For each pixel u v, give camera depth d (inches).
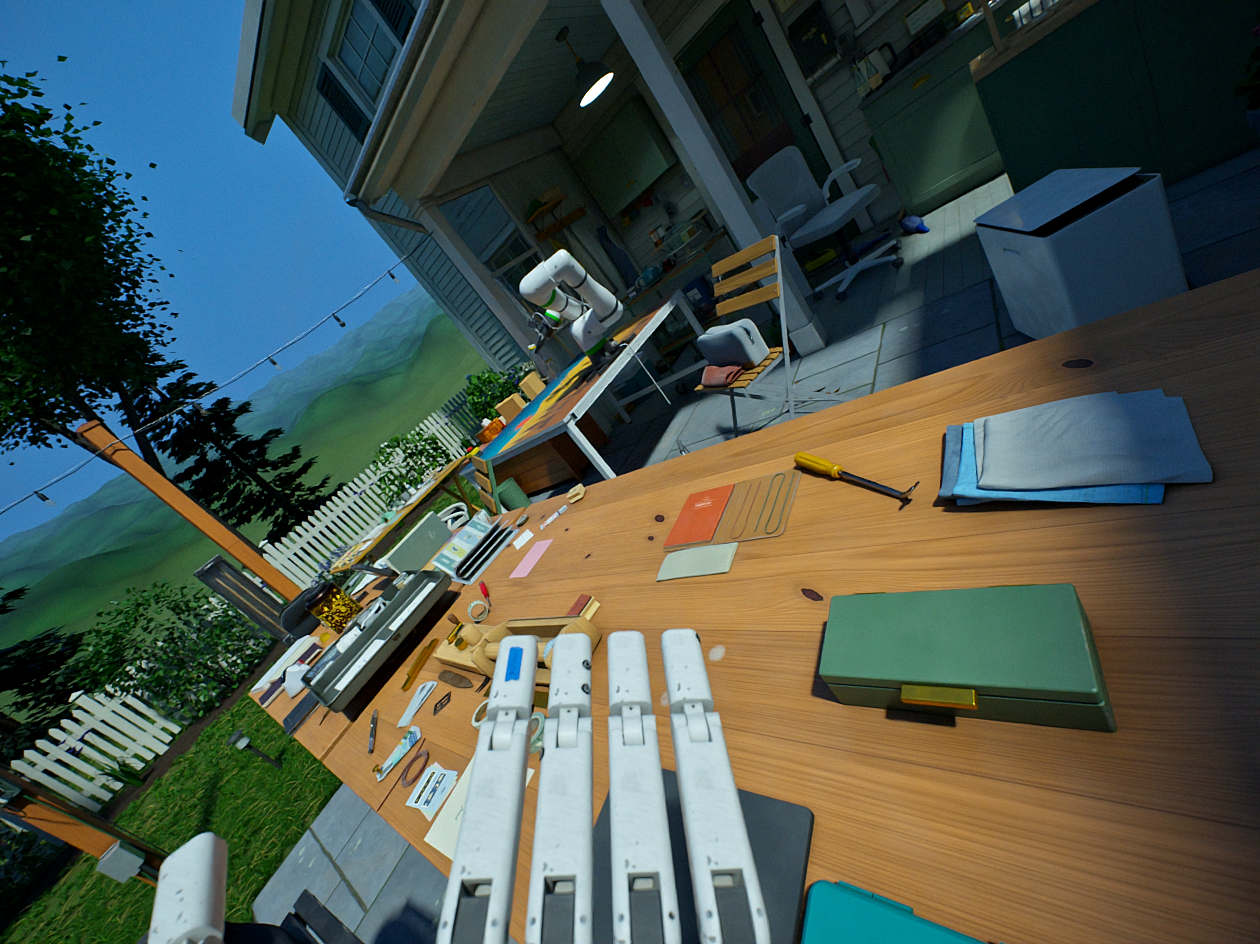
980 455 18.84
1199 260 59.52
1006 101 77.10
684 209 183.02
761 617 20.43
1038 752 11.64
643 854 4.58
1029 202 59.08
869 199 115.33
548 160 182.64
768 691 17.51
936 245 114.29
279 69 225.24
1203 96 68.23
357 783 31.04
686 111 92.52
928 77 117.00
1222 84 66.88
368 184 129.65
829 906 11.20
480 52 102.58
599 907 15.12
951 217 122.04
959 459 19.68
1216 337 17.16
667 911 4.22
